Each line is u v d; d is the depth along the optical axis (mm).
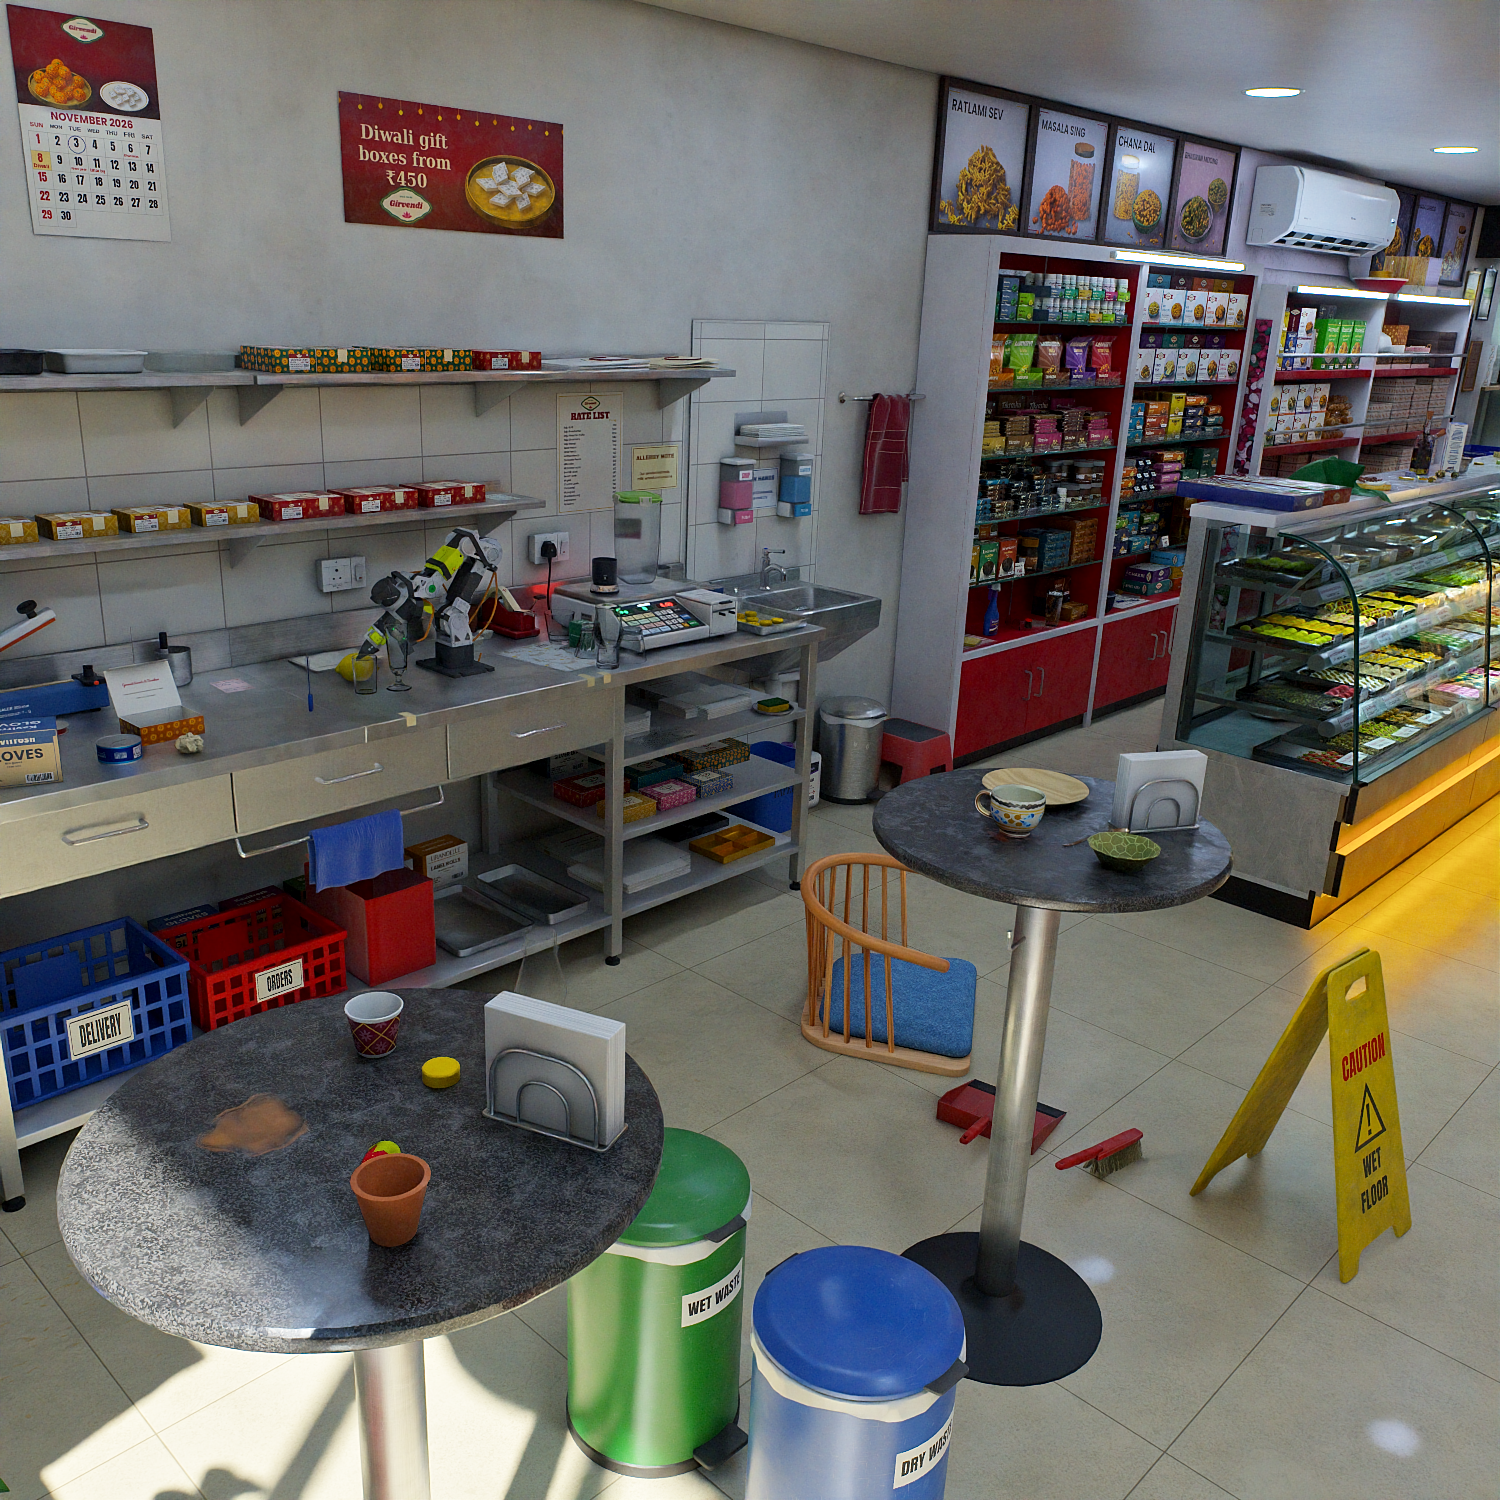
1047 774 2509
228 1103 1433
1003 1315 2561
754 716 4133
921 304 5122
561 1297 2595
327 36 3259
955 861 2136
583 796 3937
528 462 3992
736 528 4697
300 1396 2340
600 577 3882
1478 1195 3015
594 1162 1361
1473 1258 2810
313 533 3554
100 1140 1363
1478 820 5314
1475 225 9109
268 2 3141
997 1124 2472
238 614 3460
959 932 4179
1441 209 8572
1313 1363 2509
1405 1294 2698
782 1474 1880
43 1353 2410
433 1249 1229
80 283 3004
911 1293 1930
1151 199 6080
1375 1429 2365
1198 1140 3174
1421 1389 2458
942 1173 3014
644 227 4089
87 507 3129
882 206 4828
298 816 3012
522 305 3847
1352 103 5139
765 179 4393
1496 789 5591
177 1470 2185
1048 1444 2305
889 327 5022
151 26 2976
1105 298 5554
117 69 2946
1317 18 3724
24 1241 2685
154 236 3086
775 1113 3210
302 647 3598
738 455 4614
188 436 3255
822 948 3784
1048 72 4743
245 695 3243
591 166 3897
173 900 3536
